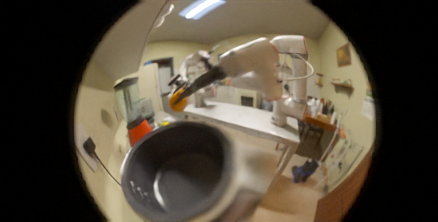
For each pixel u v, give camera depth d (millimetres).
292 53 274
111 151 151
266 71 189
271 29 1247
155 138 201
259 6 461
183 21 879
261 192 206
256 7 511
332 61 492
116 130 286
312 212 316
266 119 710
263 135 582
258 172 274
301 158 1159
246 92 2370
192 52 2487
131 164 108
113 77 246
